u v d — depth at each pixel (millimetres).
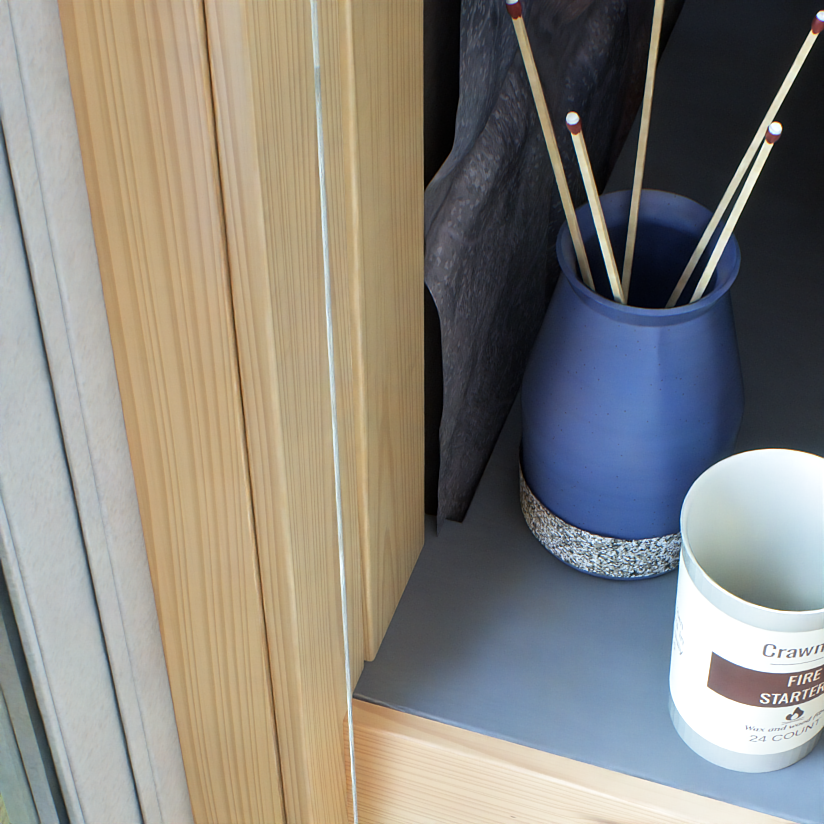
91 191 904
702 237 1199
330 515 1145
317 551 1140
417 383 1235
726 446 1269
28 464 948
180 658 1198
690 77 1628
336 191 982
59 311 918
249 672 1187
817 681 1205
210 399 998
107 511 1044
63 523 1011
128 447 1047
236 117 845
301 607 1140
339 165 975
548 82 1368
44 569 1004
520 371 1441
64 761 1114
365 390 1124
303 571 1123
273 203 899
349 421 1127
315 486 1098
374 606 1291
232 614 1144
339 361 1074
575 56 1414
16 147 825
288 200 917
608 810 1297
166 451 1043
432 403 1322
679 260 1247
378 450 1190
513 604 1354
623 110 1654
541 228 1372
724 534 1242
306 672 1191
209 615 1152
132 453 1053
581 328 1198
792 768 1290
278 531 1074
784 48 1649
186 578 1130
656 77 1628
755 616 1146
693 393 1218
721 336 1208
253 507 1066
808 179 1566
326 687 1247
